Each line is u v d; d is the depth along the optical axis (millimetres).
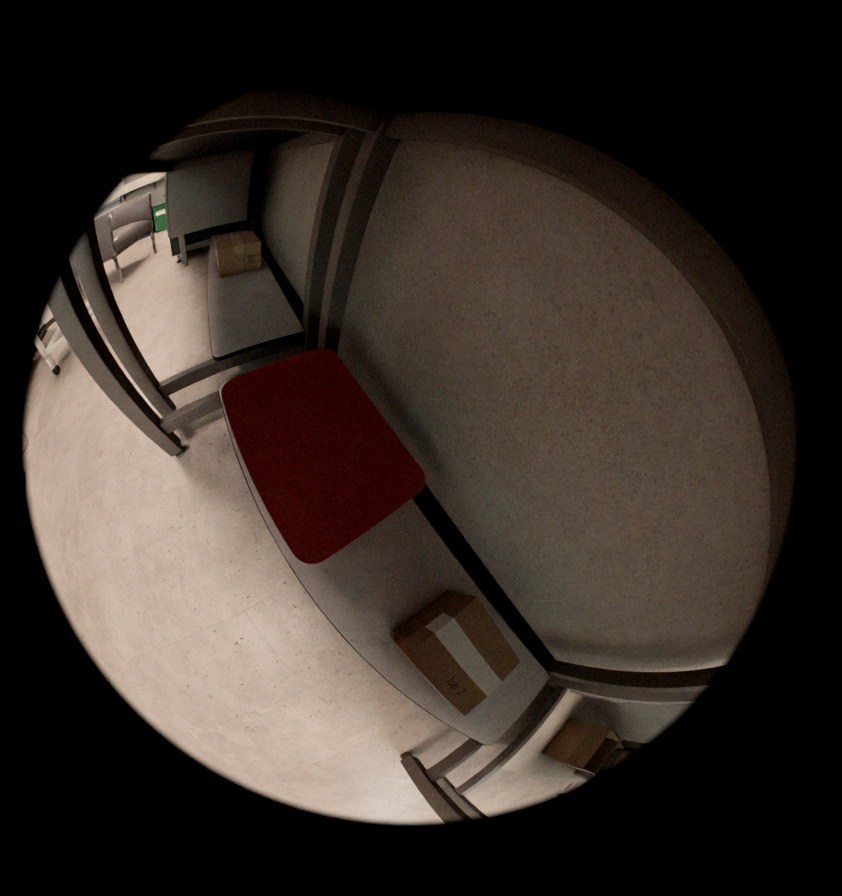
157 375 542
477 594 480
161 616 249
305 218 569
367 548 452
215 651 288
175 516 420
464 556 691
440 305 380
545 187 140
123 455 375
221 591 396
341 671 407
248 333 581
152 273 684
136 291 578
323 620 477
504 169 154
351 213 288
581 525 327
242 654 324
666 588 181
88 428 285
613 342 197
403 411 620
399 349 523
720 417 99
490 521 526
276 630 409
